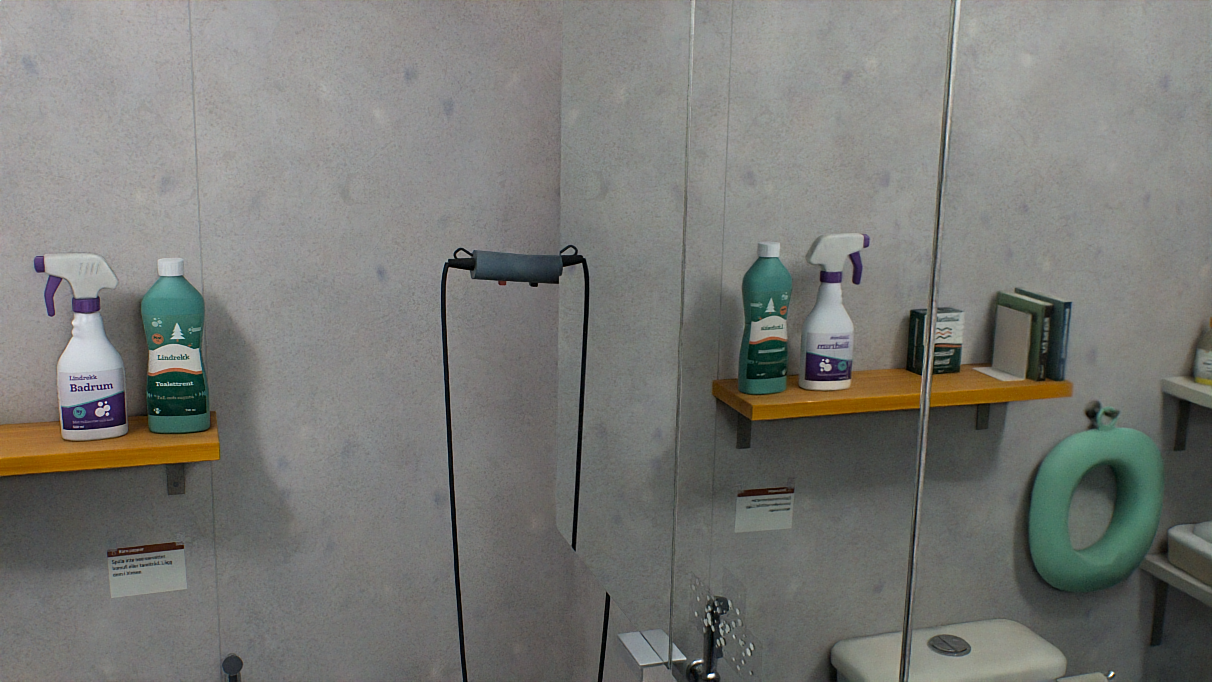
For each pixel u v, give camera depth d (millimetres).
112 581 1872
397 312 1920
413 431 1967
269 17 1776
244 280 1841
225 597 1931
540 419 2028
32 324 1766
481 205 1925
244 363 1866
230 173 1804
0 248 1733
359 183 1862
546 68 1911
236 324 1851
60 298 1770
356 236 1877
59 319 1775
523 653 2106
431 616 2042
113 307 1794
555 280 1728
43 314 1768
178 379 1736
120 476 1846
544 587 2092
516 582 2075
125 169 1761
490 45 1879
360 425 1939
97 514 1847
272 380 1884
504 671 2102
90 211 1758
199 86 1767
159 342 1723
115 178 1759
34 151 1721
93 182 1751
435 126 1879
